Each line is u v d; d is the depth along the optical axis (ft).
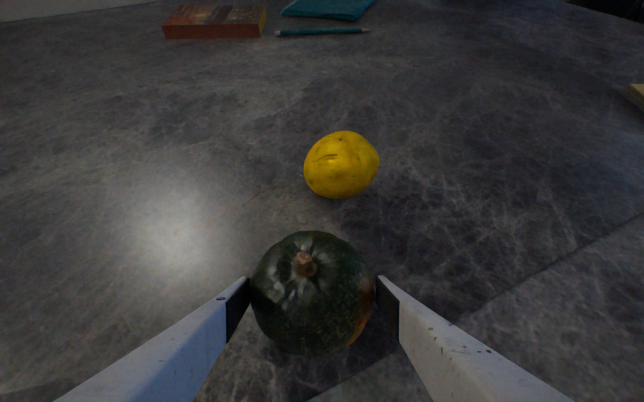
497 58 1.394
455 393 0.243
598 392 0.508
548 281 0.646
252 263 0.679
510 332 0.576
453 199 0.800
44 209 0.801
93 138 1.017
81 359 0.549
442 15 1.821
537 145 0.951
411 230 0.734
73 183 0.867
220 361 0.543
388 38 1.584
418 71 1.317
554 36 1.585
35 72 1.375
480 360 0.242
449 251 0.691
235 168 0.900
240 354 0.550
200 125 1.059
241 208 0.791
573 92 1.171
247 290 0.514
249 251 0.700
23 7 1.885
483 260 0.674
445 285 0.635
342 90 1.213
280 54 1.466
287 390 0.510
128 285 0.647
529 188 0.823
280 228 0.744
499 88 1.202
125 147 0.980
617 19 1.745
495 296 0.625
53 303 0.622
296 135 1.009
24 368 0.540
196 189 0.842
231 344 0.562
